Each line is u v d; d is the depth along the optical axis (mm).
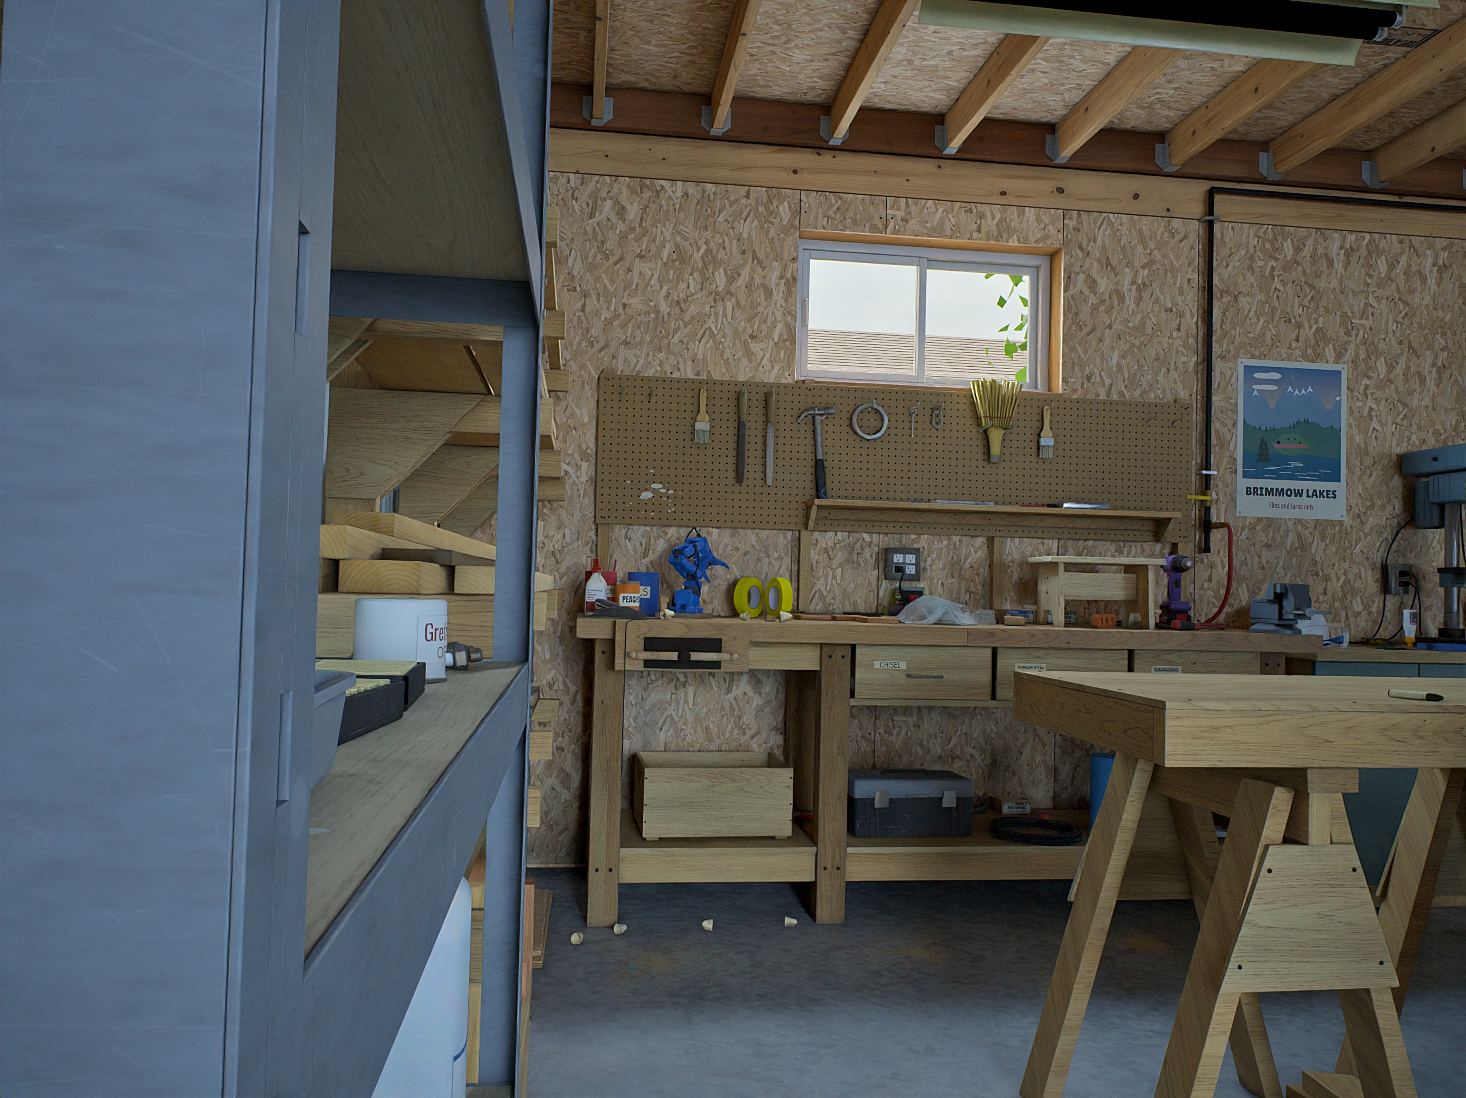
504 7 565
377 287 1055
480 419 2027
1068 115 3965
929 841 3435
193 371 160
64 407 157
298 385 180
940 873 3387
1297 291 4243
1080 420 4065
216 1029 158
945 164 4071
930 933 3244
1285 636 3418
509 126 621
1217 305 4197
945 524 3985
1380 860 3574
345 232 936
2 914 154
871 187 4032
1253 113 3634
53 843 156
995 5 2868
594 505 3865
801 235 4066
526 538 1070
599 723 3238
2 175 157
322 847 314
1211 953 1798
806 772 3801
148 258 160
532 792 2020
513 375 1073
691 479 3868
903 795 3484
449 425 2008
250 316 161
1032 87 3792
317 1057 218
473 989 1331
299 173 176
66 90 159
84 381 158
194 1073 157
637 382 3853
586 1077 2237
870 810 3461
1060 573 3602
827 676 3332
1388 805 3584
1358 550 4245
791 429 3921
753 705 3919
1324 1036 2550
